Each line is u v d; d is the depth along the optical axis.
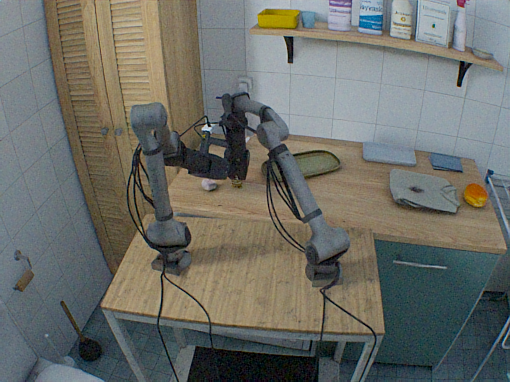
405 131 1.718
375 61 1.561
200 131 1.888
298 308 1.016
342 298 1.037
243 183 1.539
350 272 1.113
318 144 1.783
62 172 1.739
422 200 1.380
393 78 1.585
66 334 1.857
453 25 1.359
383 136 1.762
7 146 1.336
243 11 1.558
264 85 1.751
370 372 1.803
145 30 1.321
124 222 1.952
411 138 1.730
